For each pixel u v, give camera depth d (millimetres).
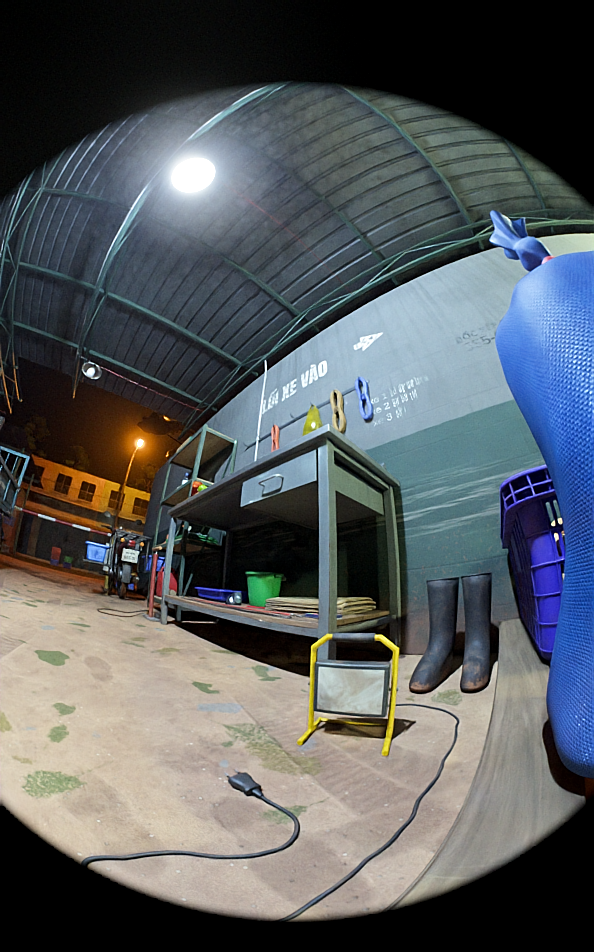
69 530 12416
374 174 781
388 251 1590
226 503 1543
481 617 595
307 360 2145
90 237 1016
